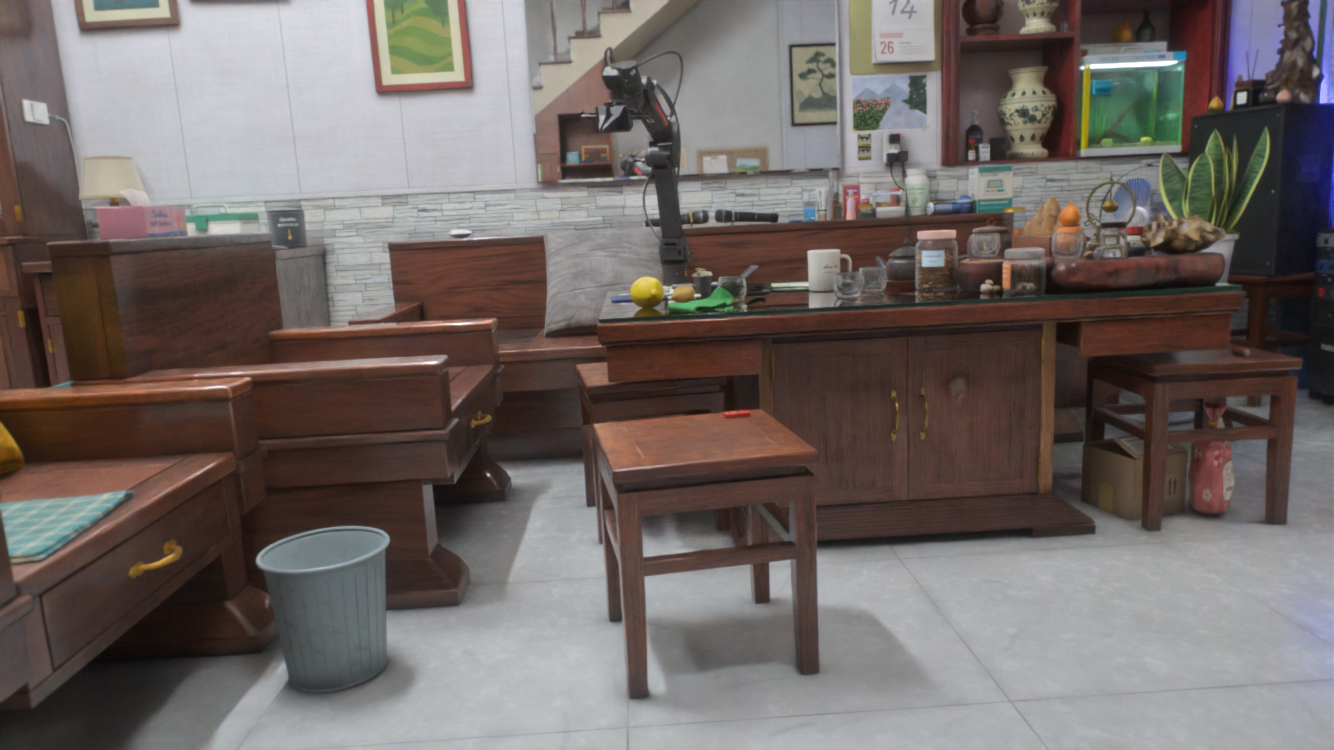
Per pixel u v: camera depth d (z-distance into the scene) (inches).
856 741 52.61
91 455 64.76
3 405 63.75
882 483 84.13
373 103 131.40
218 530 62.46
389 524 73.36
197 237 82.14
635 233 122.99
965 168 136.69
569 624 69.57
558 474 110.54
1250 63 135.90
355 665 61.38
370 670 62.40
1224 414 89.45
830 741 52.74
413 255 126.71
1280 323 137.88
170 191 132.30
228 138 131.37
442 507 99.84
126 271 70.63
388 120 131.91
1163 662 59.75
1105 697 55.94
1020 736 52.33
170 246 77.23
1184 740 51.20
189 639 66.82
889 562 78.57
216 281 85.69
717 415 68.74
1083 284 78.10
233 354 88.43
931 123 135.38
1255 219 124.35
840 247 129.13
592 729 55.15
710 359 78.30
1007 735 52.49
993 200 128.99
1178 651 61.08
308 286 128.02
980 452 84.02
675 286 98.55
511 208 134.78
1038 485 84.90
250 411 67.67
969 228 129.46
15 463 62.26
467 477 100.75
